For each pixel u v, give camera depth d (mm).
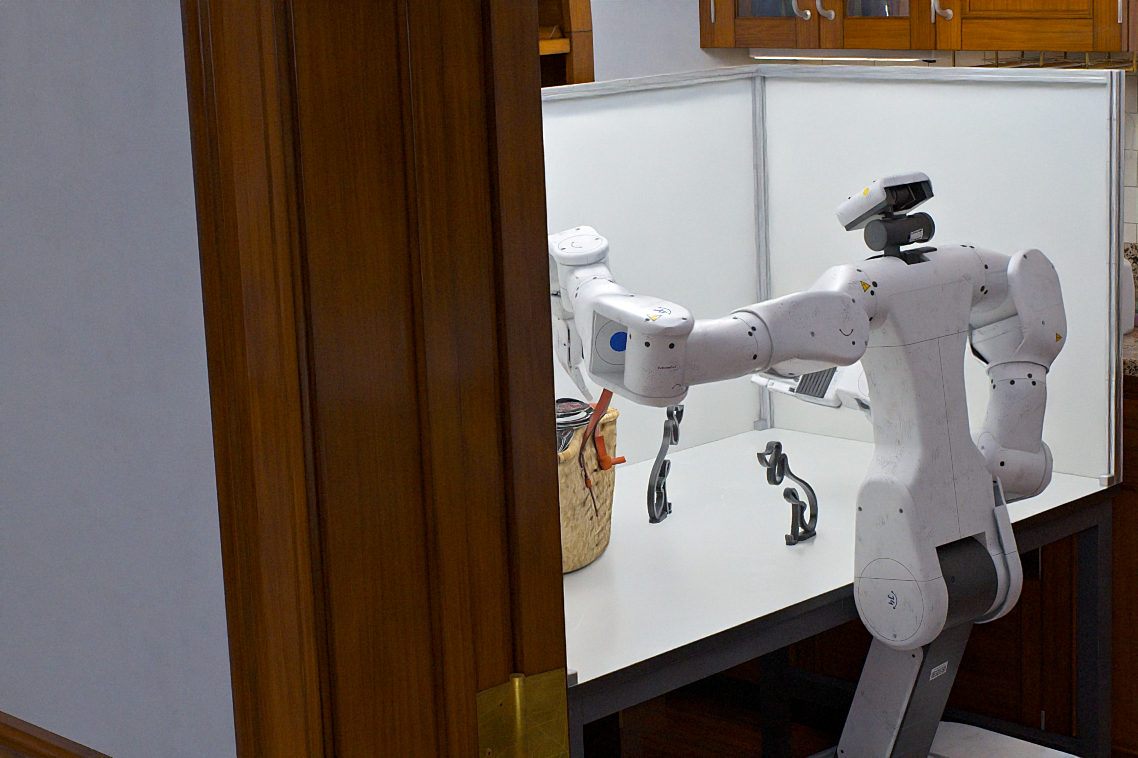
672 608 3355
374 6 1639
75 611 1945
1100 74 3840
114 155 1783
